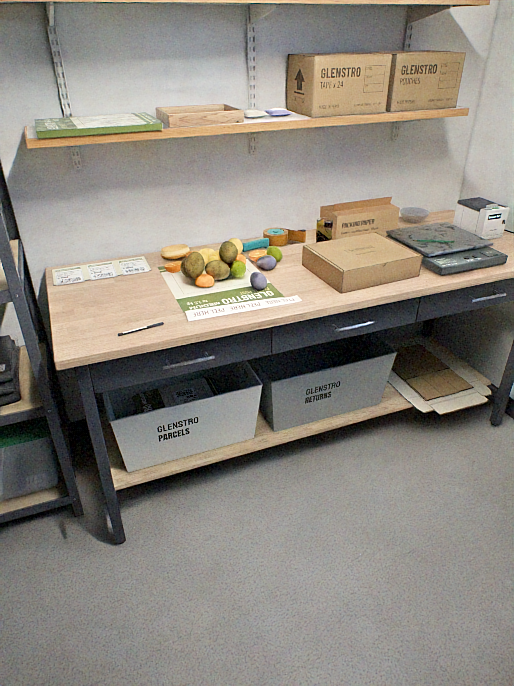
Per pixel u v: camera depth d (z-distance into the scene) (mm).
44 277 2074
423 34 2158
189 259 1828
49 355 2123
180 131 1724
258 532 2036
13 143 1804
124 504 2160
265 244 2171
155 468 2075
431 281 1902
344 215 2192
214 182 2140
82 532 2041
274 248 2036
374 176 2409
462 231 2180
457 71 2015
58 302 1776
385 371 2298
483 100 2389
